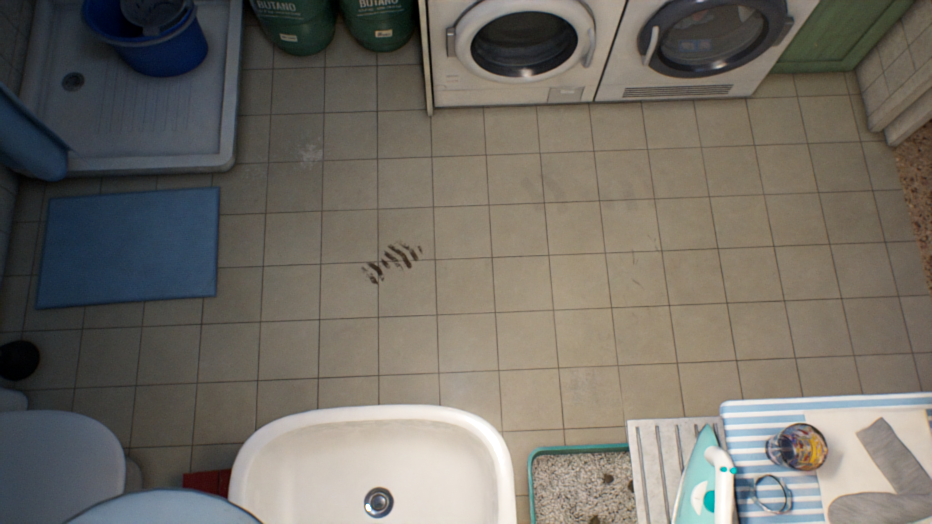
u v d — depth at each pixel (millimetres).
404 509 1544
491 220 2526
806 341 2396
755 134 2644
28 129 2183
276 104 2668
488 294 2440
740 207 2550
